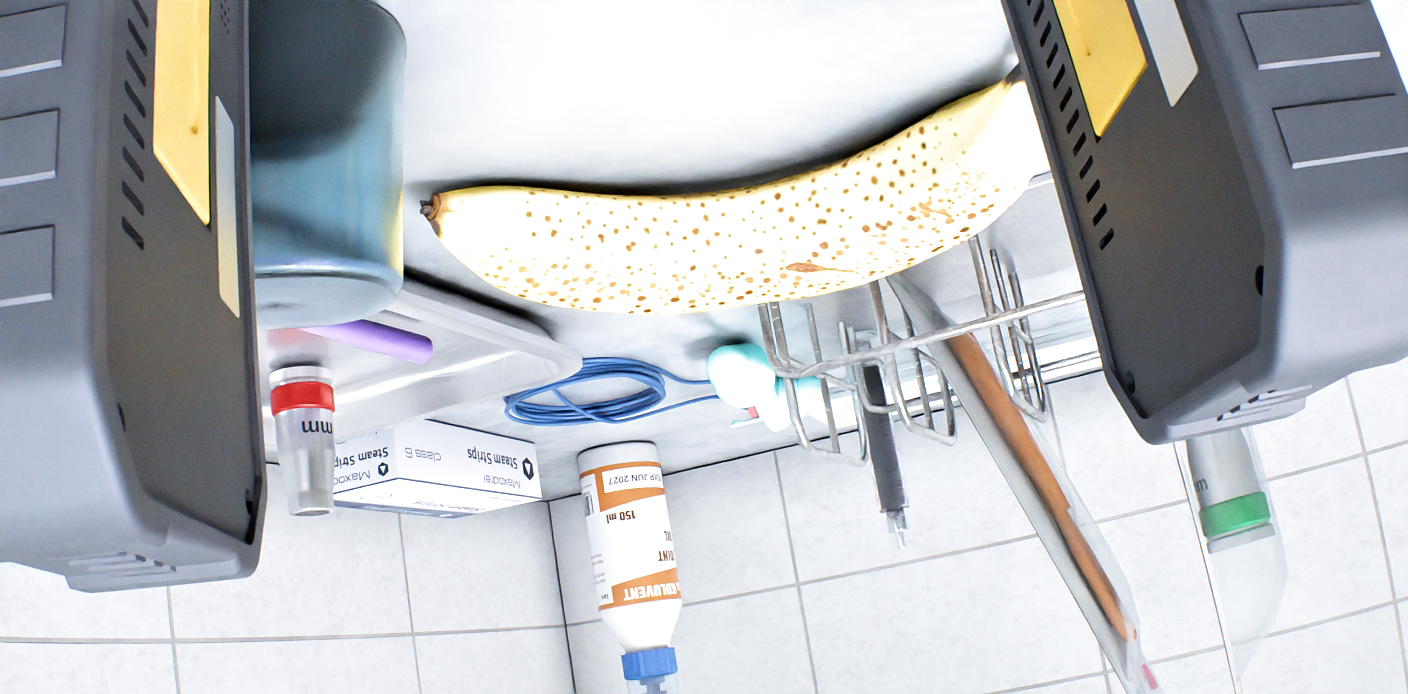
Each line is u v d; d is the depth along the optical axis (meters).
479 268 0.324
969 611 0.759
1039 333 0.612
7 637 0.439
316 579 0.639
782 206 0.334
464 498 0.630
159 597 0.528
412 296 0.359
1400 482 0.656
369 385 0.501
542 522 0.893
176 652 0.528
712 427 0.725
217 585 0.567
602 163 0.328
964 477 0.779
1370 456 0.668
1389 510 0.656
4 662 0.434
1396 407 0.666
